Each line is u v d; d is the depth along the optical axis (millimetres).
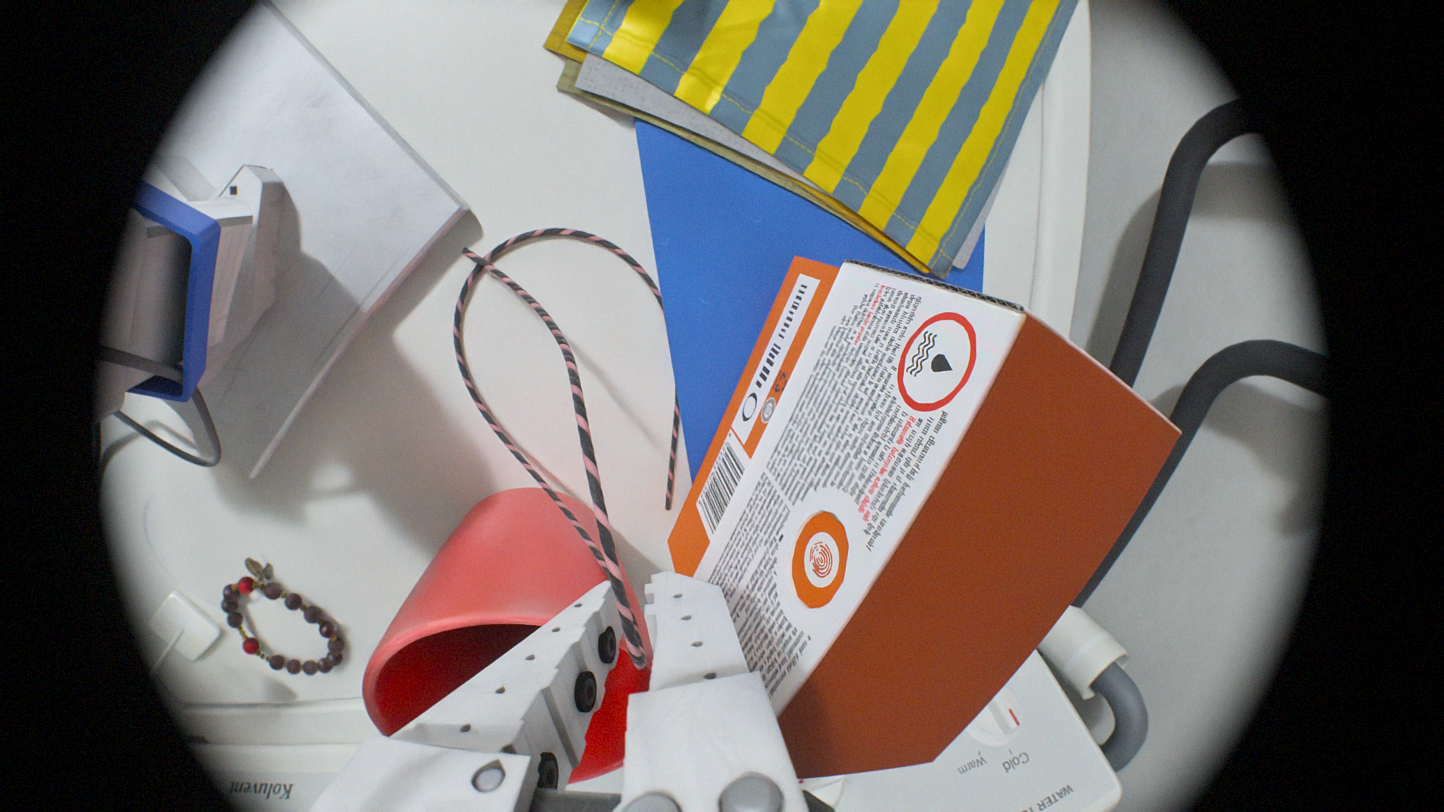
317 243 148
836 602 115
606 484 229
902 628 118
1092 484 116
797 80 168
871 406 124
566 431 214
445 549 173
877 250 208
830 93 172
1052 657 340
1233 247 213
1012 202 218
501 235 176
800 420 155
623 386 212
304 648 226
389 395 188
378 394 187
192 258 85
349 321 162
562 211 178
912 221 202
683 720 53
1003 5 171
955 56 174
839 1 158
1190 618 270
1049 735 266
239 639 214
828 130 178
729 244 193
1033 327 89
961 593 118
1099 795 227
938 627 122
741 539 167
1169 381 279
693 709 55
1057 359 94
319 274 153
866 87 174
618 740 179
